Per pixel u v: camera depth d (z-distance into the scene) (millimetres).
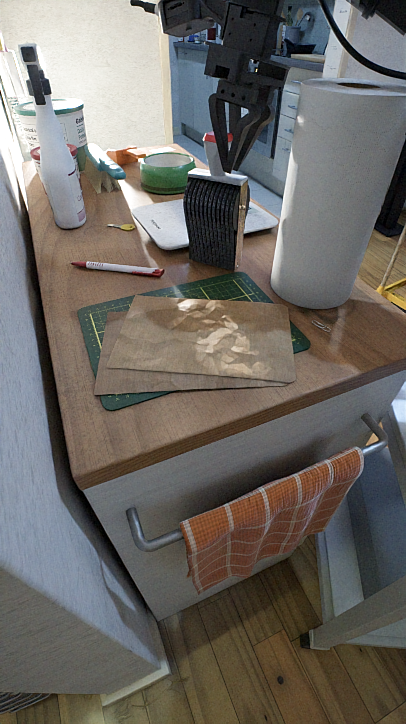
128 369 372
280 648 840
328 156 333
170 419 332
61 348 399
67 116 730
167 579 641
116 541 433
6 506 175
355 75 1892
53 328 424
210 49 303
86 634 292
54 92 1447
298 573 959
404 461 467
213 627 870
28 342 379
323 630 722
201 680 796
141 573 557
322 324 430
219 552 445
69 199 576
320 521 559
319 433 460
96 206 684
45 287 485
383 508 769
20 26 1269
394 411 510
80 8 1301
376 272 2069
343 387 380
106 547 507
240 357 385
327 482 420
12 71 911
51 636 257
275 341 404
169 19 348
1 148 669
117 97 1548
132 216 651
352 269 423
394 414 508
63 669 357
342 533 827
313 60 2077
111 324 424
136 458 309
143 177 724
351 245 393
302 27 2771
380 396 461
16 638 229
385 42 1830
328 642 701
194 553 372
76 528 334
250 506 387
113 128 1624
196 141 4078
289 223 406
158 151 953
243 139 382
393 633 686
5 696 552
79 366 380
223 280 496
